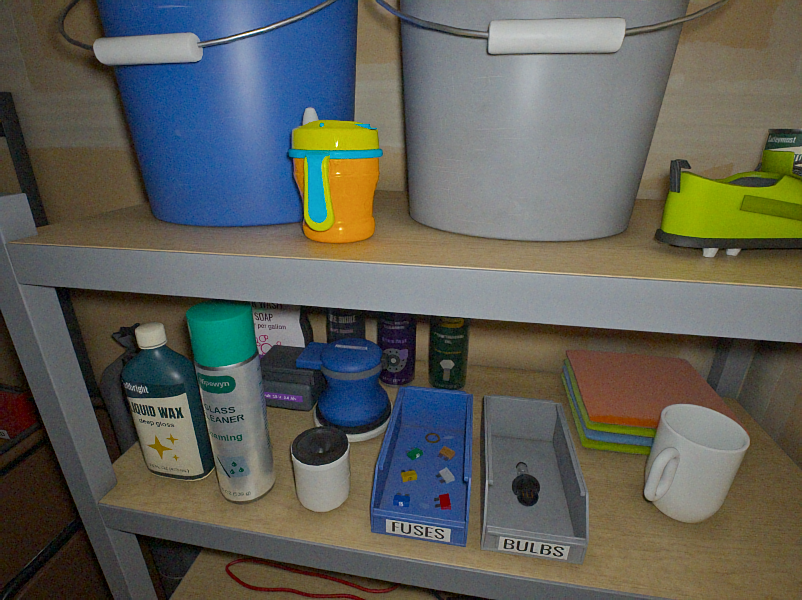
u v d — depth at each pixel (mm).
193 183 416
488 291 314
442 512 489
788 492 518
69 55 728
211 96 380
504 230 383
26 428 895
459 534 446
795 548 446
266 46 376
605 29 277
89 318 944
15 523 783
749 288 281
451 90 361
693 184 329
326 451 478
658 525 476
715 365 716
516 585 425
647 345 741
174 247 361
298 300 345
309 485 468
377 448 594
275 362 620
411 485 527
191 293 361
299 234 408
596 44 283
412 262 323
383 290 329
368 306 336
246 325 435
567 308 308
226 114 388
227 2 352
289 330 717
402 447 591
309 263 331
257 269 341
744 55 565
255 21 364
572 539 420
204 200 422
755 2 541
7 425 888
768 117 586
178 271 355
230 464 477
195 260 348
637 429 565
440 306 325
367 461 571
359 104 677
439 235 407
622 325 306
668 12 324
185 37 326
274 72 387
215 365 429
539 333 769
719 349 708
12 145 780
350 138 338
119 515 499
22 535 794
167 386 477
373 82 661
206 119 388
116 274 368
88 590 897
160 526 493
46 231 419
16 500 787
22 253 378
